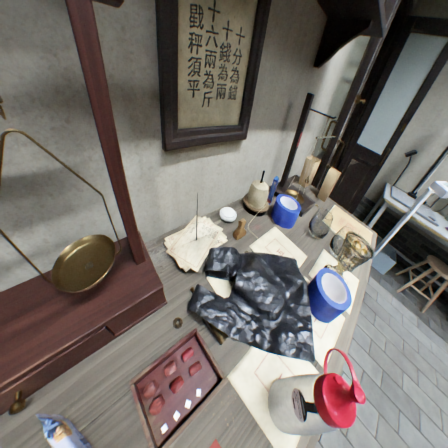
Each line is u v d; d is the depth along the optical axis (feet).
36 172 0.747
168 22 0.775
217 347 1.071
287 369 1.029
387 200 4.411
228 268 1.429
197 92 1.164
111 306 0.888
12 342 0.644
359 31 1.479
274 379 0.978
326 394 0.533
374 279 5.397
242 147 1.890
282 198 2.191
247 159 2.072
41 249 0.930
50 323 0.743
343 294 1.294
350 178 6.294
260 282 1.307
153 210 1.479
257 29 1.153
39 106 0.642
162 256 1.500
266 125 1.973
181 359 0.958
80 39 0.419
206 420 0.789
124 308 0.900
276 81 1.681
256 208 2.135
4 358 0.598
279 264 1.643
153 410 0.727
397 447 2.380
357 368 3.305
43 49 0.565
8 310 0.724
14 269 0.859
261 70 1.469
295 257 1.789
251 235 1.912
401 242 5.933
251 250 1.756
